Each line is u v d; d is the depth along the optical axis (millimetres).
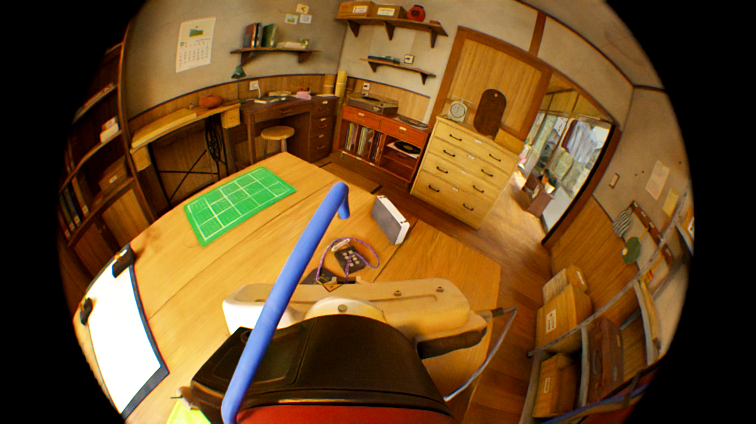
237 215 373
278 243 355
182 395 51
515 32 903
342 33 1645
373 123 1748
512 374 785
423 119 1927
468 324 122
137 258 206
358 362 52
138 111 465
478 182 1525
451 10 1062
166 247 260
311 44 1464
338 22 1476
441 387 220
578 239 1291
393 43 1561
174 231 293
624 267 554
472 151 1422
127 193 523
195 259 273
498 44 1063
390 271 366
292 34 1208
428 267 391
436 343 104
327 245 379
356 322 78
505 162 1315
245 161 1689
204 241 303
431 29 1172
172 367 125
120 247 519
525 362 842
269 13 854
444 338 108
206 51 691
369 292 160
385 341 69
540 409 458
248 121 1102
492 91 1128
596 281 832
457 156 1511
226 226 344
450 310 123
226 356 53
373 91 2003
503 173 1368
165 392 85
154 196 899
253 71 1186
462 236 1642
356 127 1974
